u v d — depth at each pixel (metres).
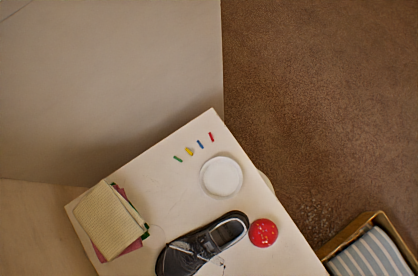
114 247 0.545
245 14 1.625
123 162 0.891
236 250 0.573
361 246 1.058
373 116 1.380
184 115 0.858
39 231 0.508
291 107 1.432
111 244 0.547
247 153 1.383
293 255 0.558
